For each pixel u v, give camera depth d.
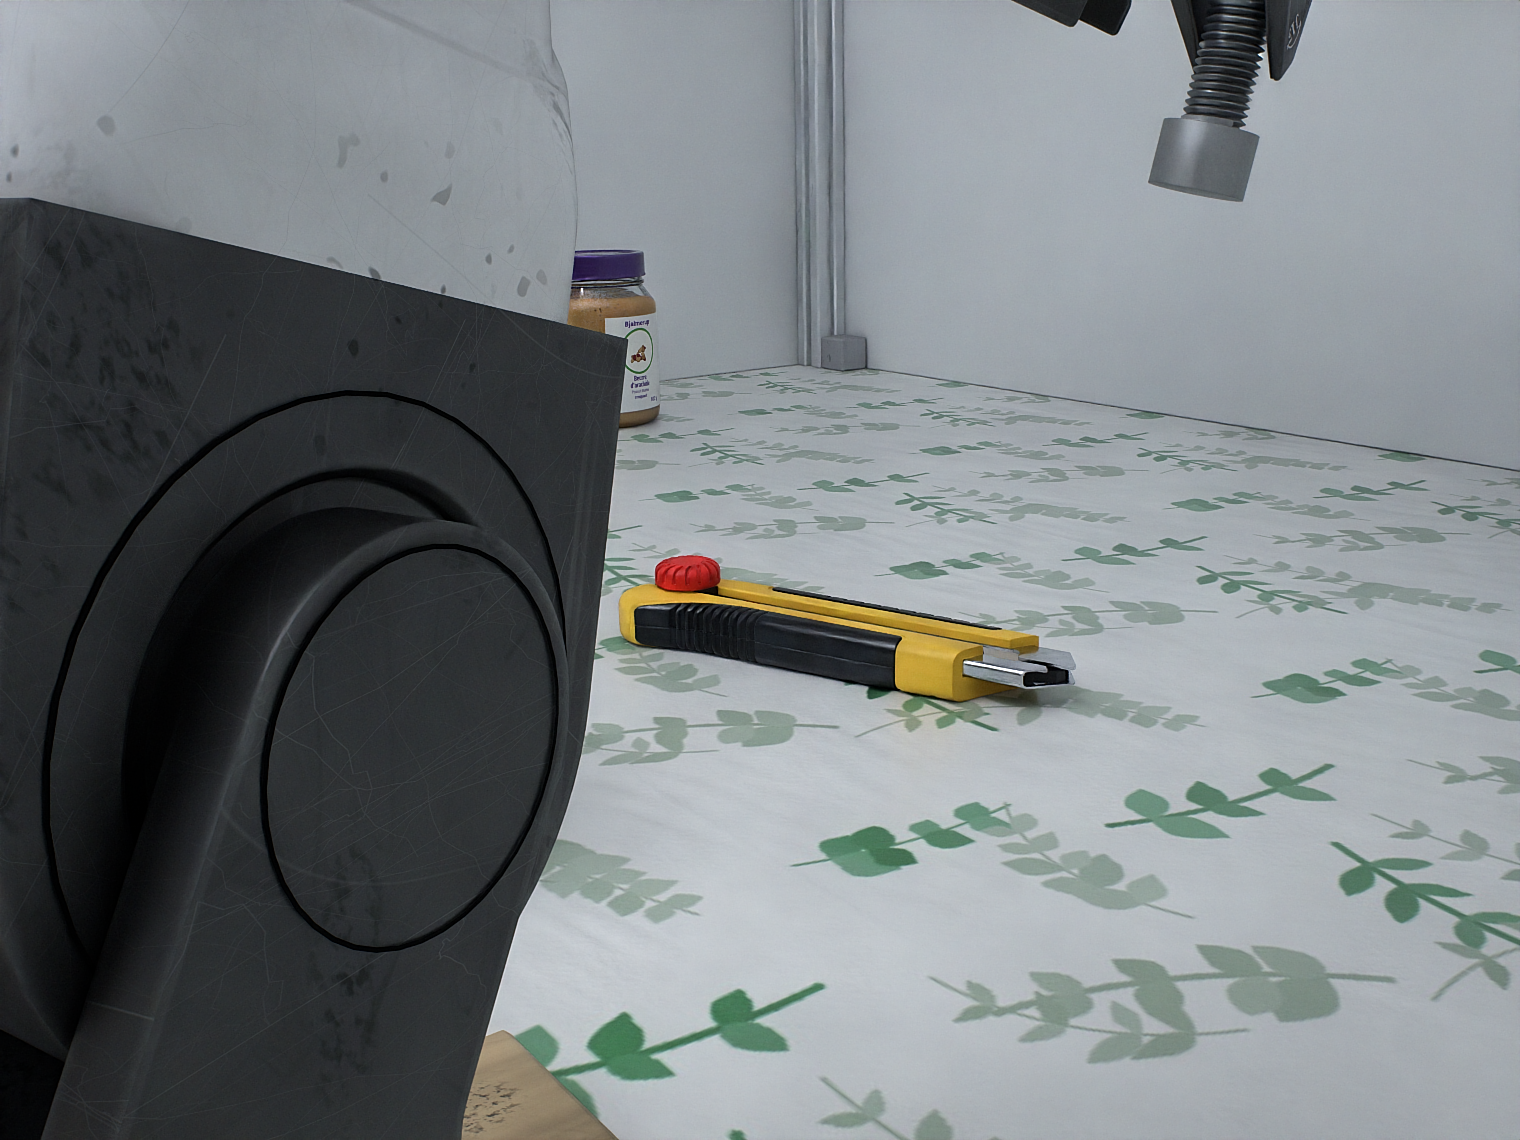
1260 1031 0.298
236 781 0.097
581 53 1.097
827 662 0.502
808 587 0.616
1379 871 0.363
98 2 0.094
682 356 1.207
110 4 0.094
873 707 0.480
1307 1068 0.285
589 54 1.101
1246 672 0.505
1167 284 0.983
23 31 0.094
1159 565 0.638
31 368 0.090
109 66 0.094
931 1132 0.269
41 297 0.090
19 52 0.094
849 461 0.869
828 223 1.238
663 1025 0.305
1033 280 1.080
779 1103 0.279
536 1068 0.264
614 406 0.141
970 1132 0.269
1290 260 0.905
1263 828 0.388
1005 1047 0.295
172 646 0.104
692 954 0.332
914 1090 0.282
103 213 0.095
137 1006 0.095
